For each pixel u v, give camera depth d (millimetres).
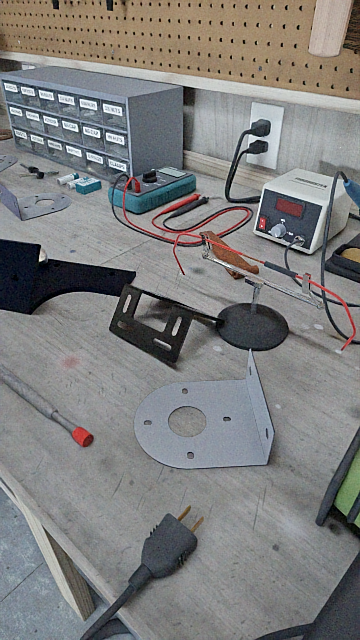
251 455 364
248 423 391
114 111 781
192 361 459
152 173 785
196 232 703
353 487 286
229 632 264
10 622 1018
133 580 275
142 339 465
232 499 334
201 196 826
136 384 432
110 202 786
